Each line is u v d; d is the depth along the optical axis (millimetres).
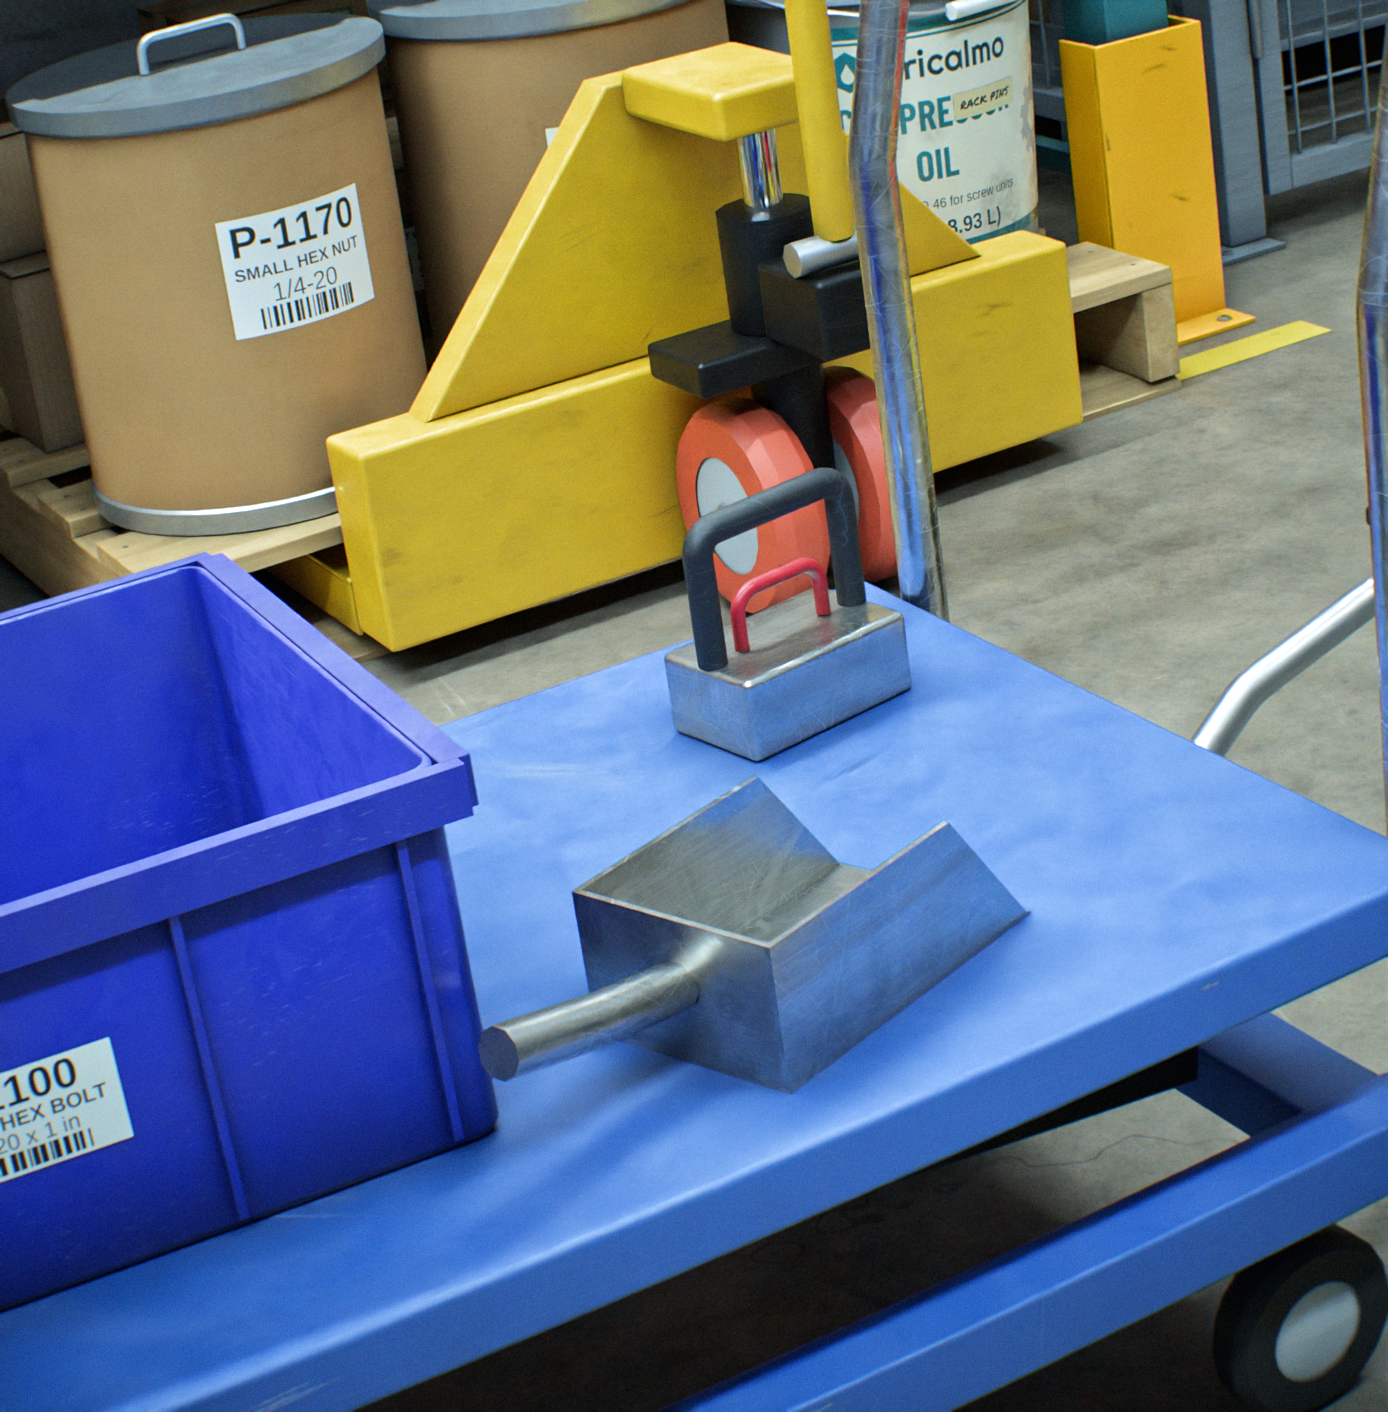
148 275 2497
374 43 2548
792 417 2521
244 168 2471
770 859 1436
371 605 2532
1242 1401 1489
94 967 1186
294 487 2562
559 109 2619
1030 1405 1550
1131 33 3031
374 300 2575
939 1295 1364
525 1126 1297
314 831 1207
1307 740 2221
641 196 2560
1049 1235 1396
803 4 2327
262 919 1215
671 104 2459
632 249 2568
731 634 1645
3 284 2804
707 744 1630
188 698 1501
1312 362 2979
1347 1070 1498
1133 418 2899
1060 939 1385
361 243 2554
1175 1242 1386
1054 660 2413
